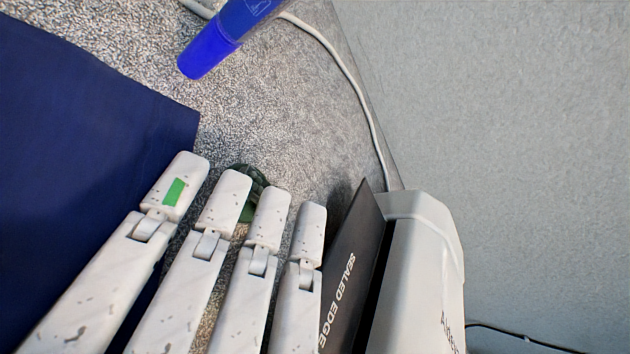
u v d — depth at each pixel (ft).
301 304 0.280
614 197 1.055
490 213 1.346
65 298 0.194
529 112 1.014
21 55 0.278
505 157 1.151
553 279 1.411
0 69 0.265
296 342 0.251
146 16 0.410
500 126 1.088
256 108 0.578
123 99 0.354
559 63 0.893
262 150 0.570
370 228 0.713
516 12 0.867
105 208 0.309
